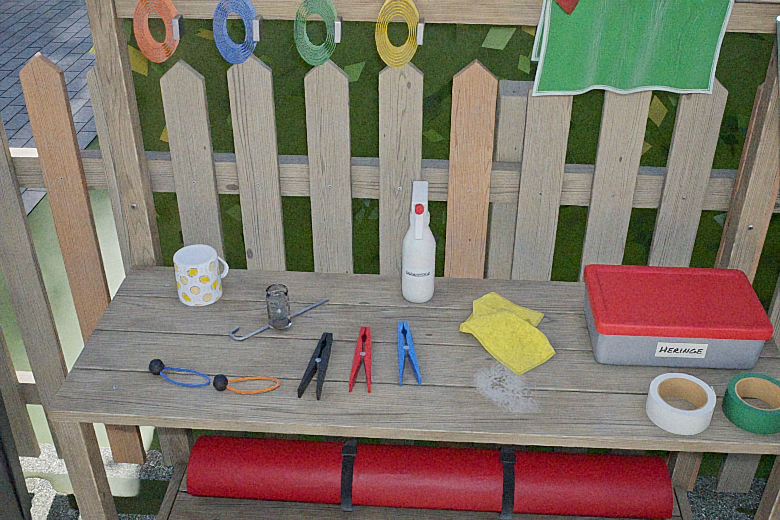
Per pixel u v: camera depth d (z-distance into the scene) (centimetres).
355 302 151.8
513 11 132.8
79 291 179.8
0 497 174.5
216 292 151.4
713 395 125.1
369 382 130.5
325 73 149.9
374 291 154.8
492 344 139.9
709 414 122.7
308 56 134.3
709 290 140.1
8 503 178.5
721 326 131.1
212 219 167.9
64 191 166.5
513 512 171.6
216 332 144.2
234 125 156.5
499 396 130.5
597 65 130.4
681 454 180.2
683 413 121.8
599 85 132.4
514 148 161.9
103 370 136.1
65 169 163.8
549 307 150.7
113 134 147.5
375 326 145.8
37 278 178.7
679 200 158.9
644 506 166.0
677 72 129.1
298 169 162.9
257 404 128.9
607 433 123.7
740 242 151.1
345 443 174.9
